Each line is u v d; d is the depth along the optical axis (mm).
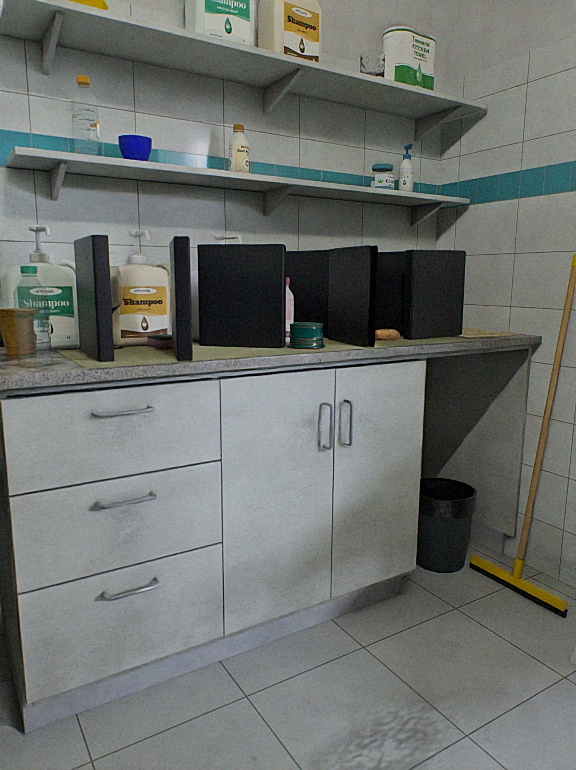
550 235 2033
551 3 1964
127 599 1412
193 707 1486
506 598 2006
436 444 2568
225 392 1466
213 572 1531
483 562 2157
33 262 1545
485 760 1329
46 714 1419
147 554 1422
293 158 2065
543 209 2047
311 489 1663
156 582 1424
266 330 1634
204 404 1440
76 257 1486
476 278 2325
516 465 2215
